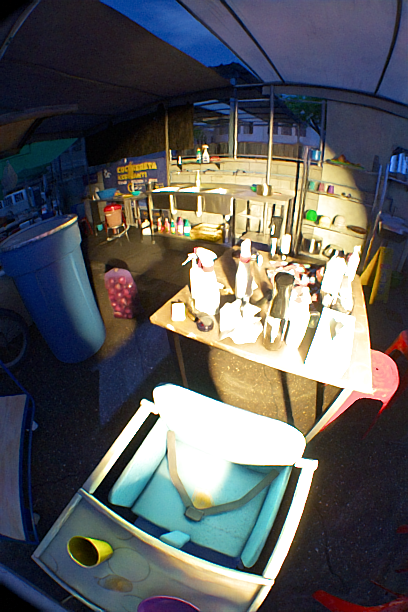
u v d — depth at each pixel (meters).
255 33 0.822
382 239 2.334
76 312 1.255
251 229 3.237
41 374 1.264
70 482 0.710
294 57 1.115
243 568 0.448
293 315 0.591
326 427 1.077
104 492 0.721
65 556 0.127
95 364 1.419
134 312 1.830
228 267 1.058
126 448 0.957
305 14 0.455
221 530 0.350
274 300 0.540
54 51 0.560
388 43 0.424
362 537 0.486
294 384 1.348
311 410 1.182
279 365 0.595
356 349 0.625
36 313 1.062
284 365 0.589
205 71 1.568
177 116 2.587
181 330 0.702
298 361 0.596
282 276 0.512
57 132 2.765
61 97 1.446
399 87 0.962
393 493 0.642
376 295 2.061
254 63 1.361
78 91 1.467
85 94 1.610
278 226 1.026
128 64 1.181
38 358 1.383
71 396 1.170
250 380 1.382
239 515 0.387
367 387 0.505
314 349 0.552
